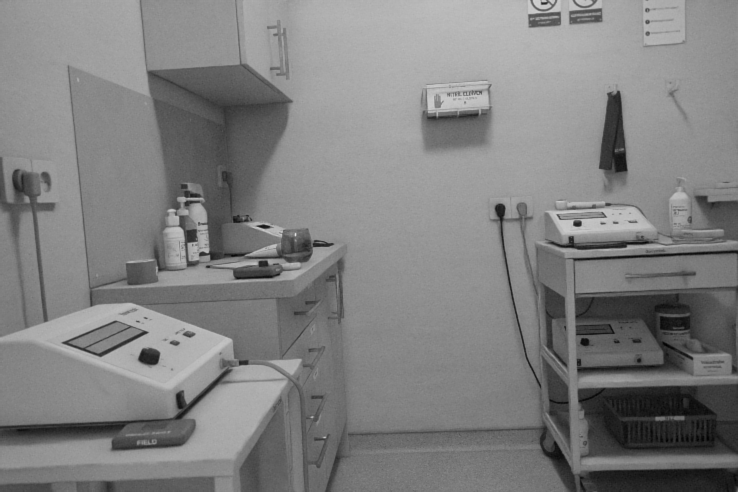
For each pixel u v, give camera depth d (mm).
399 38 2402
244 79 1936
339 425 2276
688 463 1957
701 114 2361
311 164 2462
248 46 1755
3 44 1139
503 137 2410
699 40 2339
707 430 2108
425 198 2447
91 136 1422
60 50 1322
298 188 2473
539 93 2388
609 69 2366
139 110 1682
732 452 2012
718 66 2343
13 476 750
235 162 2479
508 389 2490
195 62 1738
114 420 847
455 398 2506
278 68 2012
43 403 851
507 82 2392
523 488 2161
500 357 2481
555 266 2074
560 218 2160
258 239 2053
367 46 2412
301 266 1623
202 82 1948
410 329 2493
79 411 849
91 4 1464
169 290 1374
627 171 2393
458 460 2415
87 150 1402
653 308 2430
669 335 2216
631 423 2268
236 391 1000
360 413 2534
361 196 2461
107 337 938
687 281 1911
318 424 1824
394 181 2448
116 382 842
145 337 992
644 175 2391
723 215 2386
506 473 2282
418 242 2463
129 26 1658
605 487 2139
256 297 1363
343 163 2454
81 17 1416
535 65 2381
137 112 1669
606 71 2368
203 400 963
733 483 1960
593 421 2333
